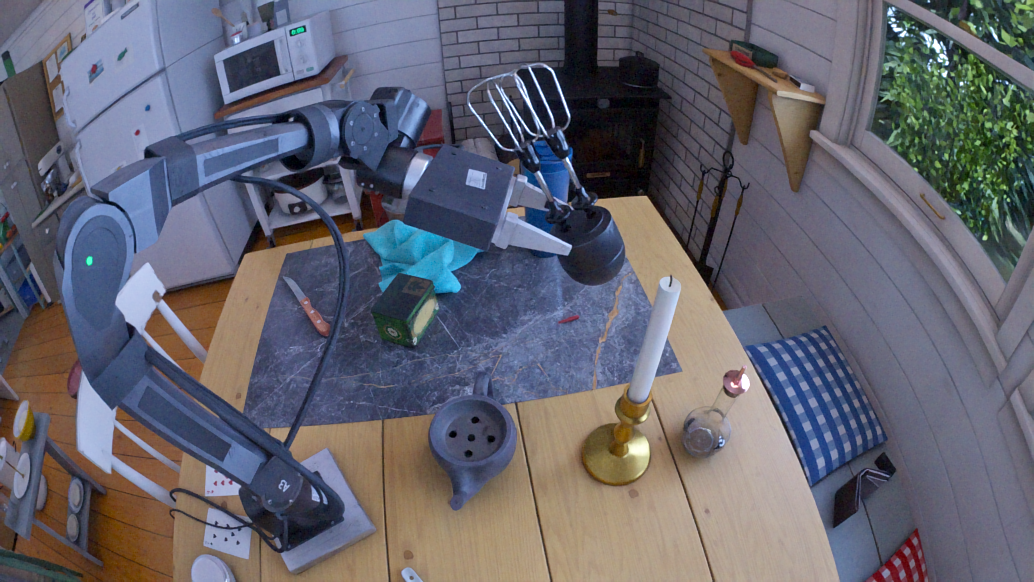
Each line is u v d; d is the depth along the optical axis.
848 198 0.924
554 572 0.416
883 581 0.464
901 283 0.760
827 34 0.778
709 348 0.626
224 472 0.290
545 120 1.687
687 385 0.583
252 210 2.120
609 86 1.689
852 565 0.556
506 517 0.466
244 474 0.303
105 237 0.150
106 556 0.787
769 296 1.413
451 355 0.637
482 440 0.479
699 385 0.581
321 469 0.489
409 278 0.663
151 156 0.212
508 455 0.459
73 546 0.598
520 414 0.566
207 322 1.750
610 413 0.560
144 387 0.207
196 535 0.408
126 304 0.553
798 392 0.842
